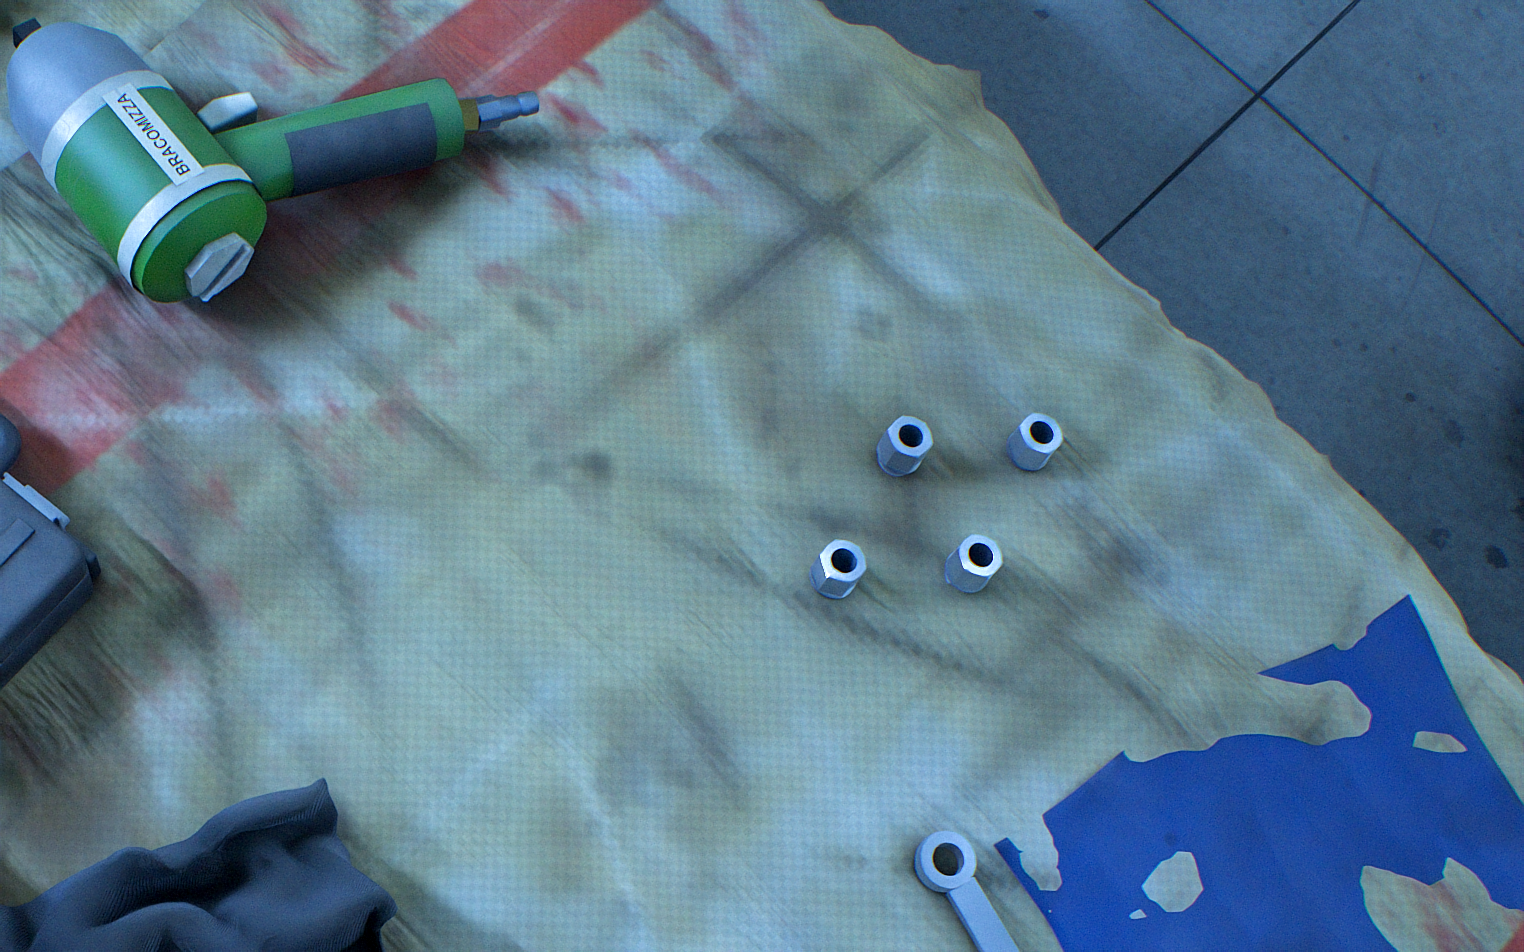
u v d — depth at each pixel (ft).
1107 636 2.543
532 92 2.723
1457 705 2.507
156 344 2.714
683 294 2.700
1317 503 2.585
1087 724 2.522
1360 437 4.895
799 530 2.608
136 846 2.540
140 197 2.527
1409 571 2.575
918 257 2.708
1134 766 2.506
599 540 2.607
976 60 5.223
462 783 2.522
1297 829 2.475
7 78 2.678
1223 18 5.251
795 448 2.640
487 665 2.573
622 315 2.697
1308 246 5.047
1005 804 2.502
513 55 2.813
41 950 2.391
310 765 2.556
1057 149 5.142
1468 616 4.758
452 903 2.500
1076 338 2.669
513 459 2.650
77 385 2.701
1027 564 2.570
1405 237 5.049
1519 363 4.940
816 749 2.534
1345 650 2.534
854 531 2.604
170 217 2.515
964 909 2.444
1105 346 2.665
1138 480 2.605
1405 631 2.537
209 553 2.630
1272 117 5.158
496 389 2.678
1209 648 2.544
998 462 2.619
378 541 2.609
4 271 2.752
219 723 2.575
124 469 2.671
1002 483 2.611
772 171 2.750
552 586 2.597
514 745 2.549
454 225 2.742
